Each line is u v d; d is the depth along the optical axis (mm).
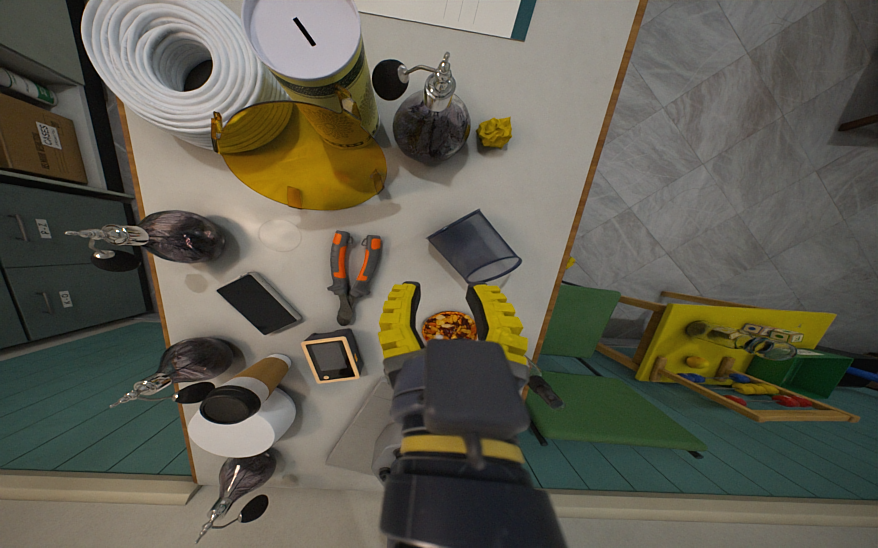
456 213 292
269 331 320
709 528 415
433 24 239
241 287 302
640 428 538
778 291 1299
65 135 928
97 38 196
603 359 1078
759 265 1255
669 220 1184
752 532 413
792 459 573
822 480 520
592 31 243
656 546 383
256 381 270
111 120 1036
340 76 163
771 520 428
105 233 195
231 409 246
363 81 184
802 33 975
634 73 1008
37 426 528
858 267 1264
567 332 821
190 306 323
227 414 248
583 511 420
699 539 397
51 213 868
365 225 295
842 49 992
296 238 299
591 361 1050
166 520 376
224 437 312
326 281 315
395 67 174
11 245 788
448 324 326
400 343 99
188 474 445
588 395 632
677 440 517
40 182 862
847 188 1149
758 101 1042
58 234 891
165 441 512
